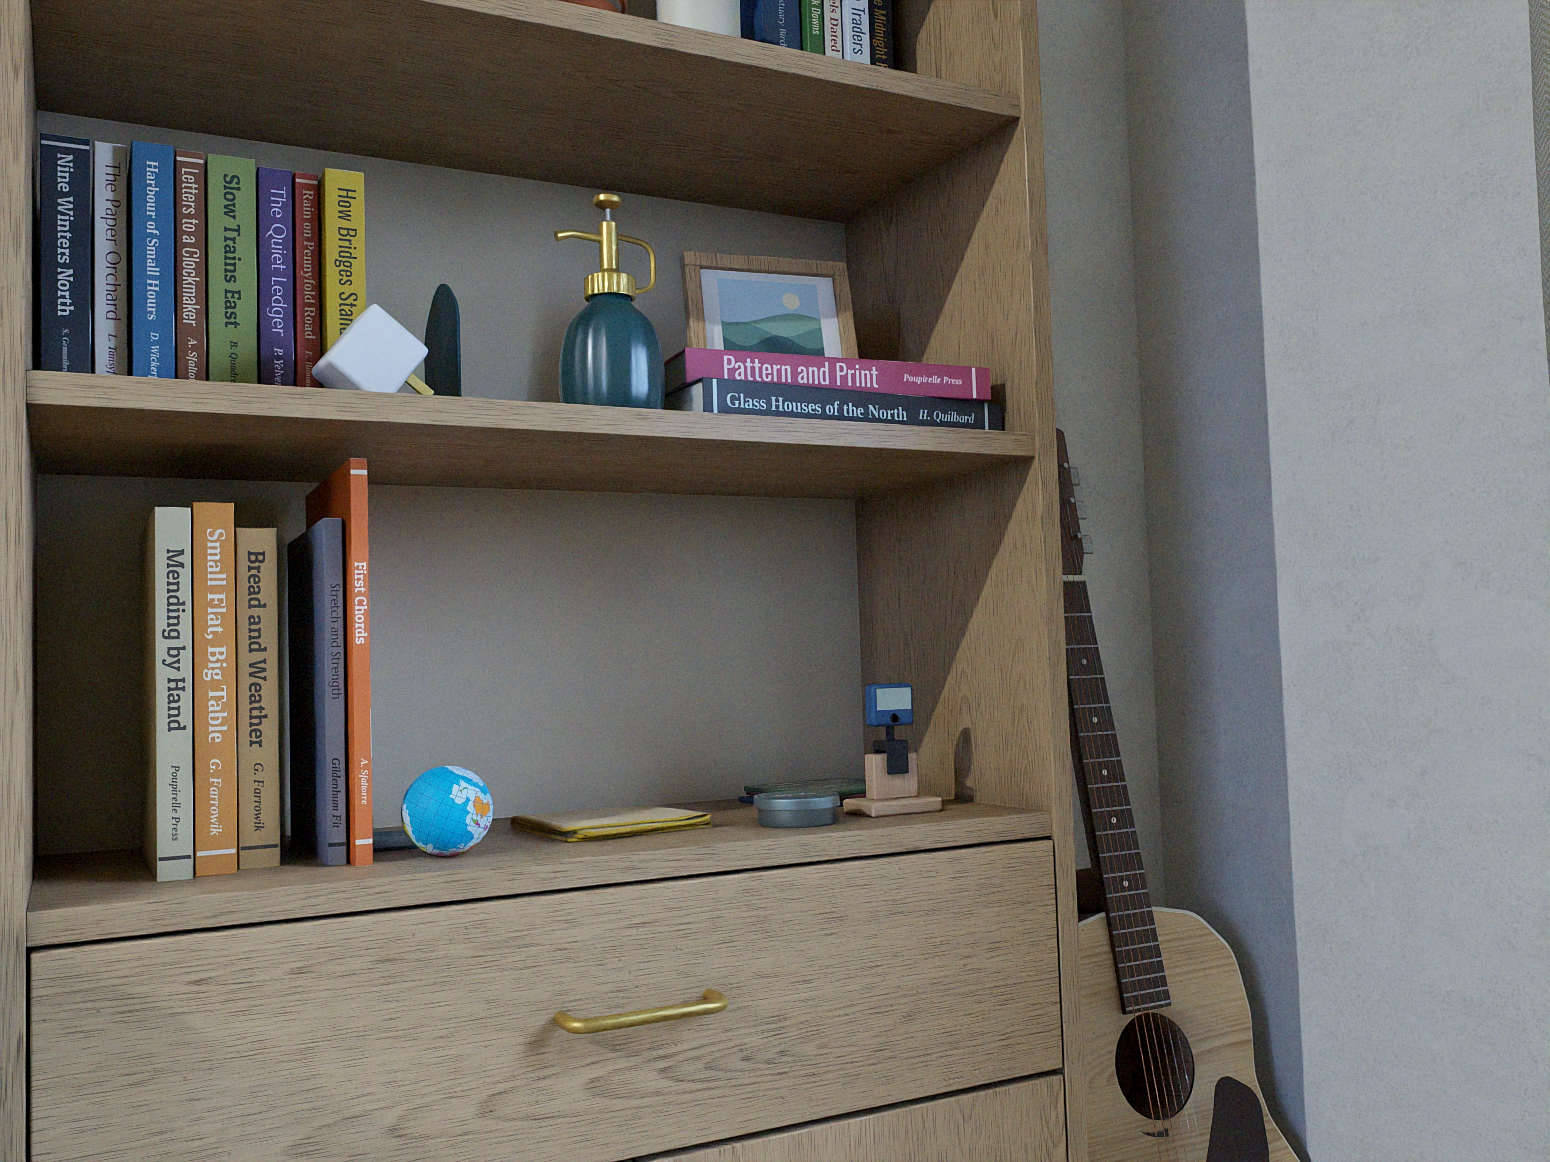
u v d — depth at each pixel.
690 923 0.962
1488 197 1.228
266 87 1.048
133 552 1.087
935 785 1.271
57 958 0.781
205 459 1.016
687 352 1.049
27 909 0.790
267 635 0.946
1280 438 1.440
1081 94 1.617
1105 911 1.348
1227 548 1.506
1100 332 1.606
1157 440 1.603
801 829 1.052
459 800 0.940
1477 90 1.237
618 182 1.276
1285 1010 1.435
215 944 0.820
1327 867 1.387
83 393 0.810
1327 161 1.385
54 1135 0.774
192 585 0.916
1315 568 1.399
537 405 0.940
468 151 1.189
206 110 1.086
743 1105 0.972
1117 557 1.595
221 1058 0.817
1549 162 1.019
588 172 1.248
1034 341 1.140
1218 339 1.517
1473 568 1.242
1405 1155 1.306
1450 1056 1.263
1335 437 1.377
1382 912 1.329
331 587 0.942
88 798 1.061
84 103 1.066
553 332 1.262
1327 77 1.385
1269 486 1.453
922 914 1.052
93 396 0.812
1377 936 1.334
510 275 1.247
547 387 1.256
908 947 1.044
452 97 1.077
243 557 0.942
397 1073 0.863
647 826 1.044
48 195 0.939
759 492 1.315
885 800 1.133
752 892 0.986
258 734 0.939
